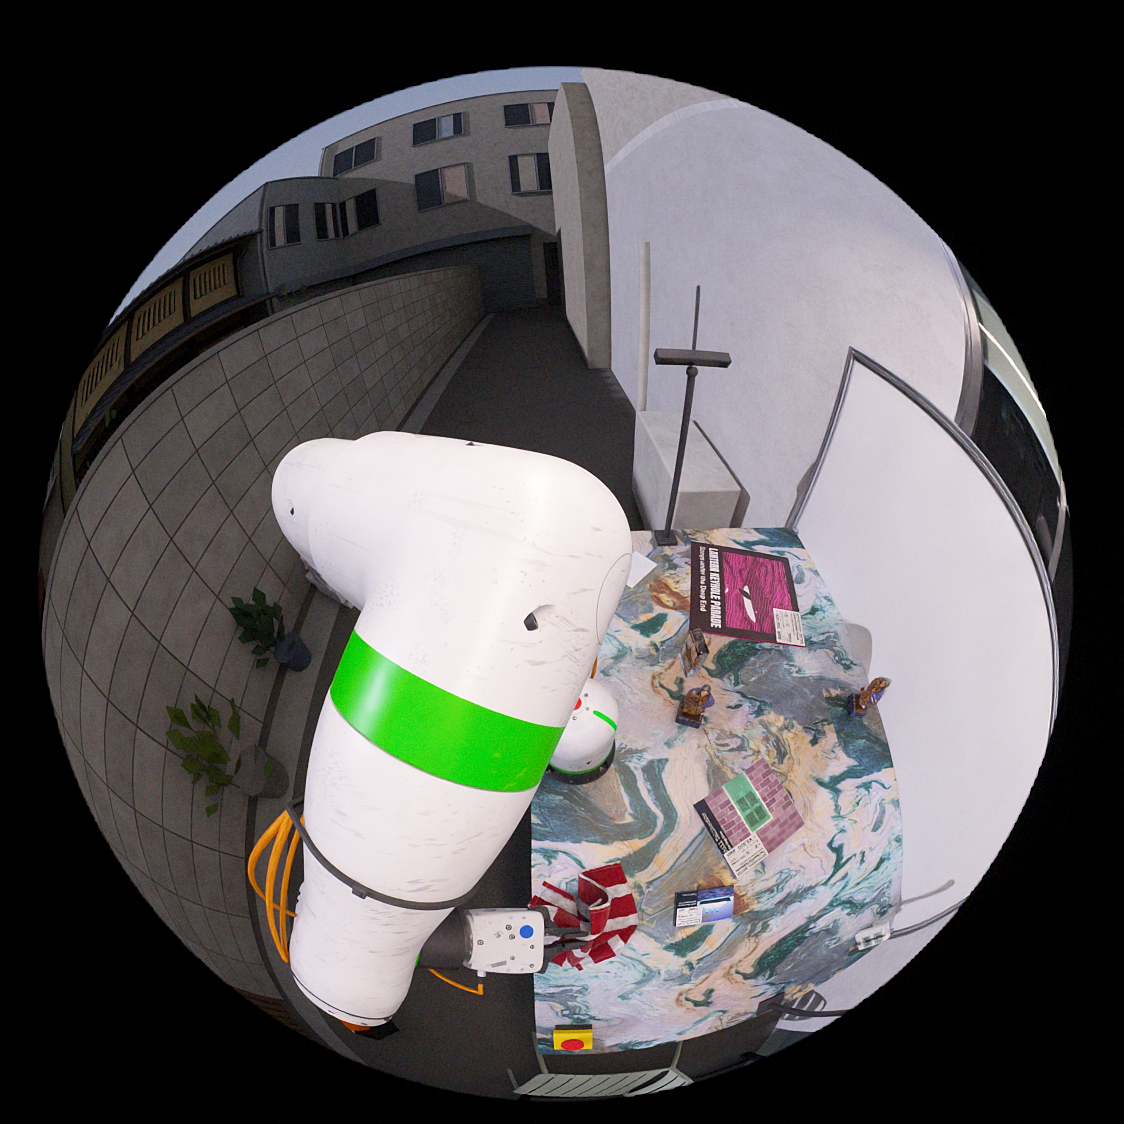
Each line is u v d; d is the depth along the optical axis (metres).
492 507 0.147
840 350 0.668
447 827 0.124
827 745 0.612
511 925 0.313
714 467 1.465
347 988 0.090
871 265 0.357
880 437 0.580
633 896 0.486
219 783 0.918
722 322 1.301
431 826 0.121
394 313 3.129
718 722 0.691
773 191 0.489
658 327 2.174
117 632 0.578
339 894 0.113
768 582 0.909
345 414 2.477
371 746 0.123
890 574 0.616
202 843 0.701
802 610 0.847
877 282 0.381
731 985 0.301
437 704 0.128
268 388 1.515
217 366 1.037
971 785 0.229
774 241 0.695
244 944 0.440
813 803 0.539
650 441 1.676
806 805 0.540
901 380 0.434
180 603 1.000
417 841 0.119
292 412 1.795
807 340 0.797
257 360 1.357
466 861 0.131
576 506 0.156
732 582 0.919
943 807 0.299
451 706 0.129
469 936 0.282
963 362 0.231
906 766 0.483
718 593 0.899
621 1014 0.297
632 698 0.747
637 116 0.682
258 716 1.429
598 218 2.675
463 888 0.138
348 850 0.115
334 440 0.238
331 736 0.131
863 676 0.698
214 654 1.192
